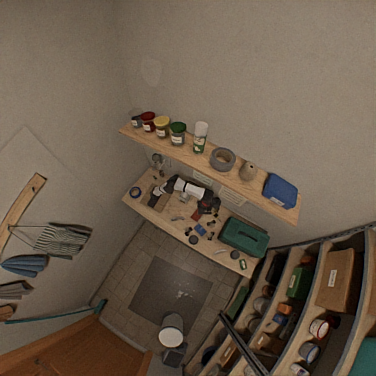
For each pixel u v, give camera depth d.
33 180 0.356
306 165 0.471
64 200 0.589
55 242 0.565
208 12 0.185
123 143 0.844
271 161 0.569
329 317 0.443
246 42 0.236
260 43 0.222
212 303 1.486
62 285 0.722
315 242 0.775
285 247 1.119
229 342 0.898
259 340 0.640
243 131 0.527
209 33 0.248
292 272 0.924
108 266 1.444
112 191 0.993
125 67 0.466
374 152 0.233
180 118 0.638
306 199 0.607
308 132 0.367
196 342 1.210
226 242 0.965
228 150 0.595
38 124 0.287
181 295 1.499
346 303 0.346
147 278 1.542
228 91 0.410
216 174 0.587
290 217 0.536
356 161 0.306
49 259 0.565
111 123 0.657
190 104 0.538
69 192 0.606
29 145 0.288
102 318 1.171
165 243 1.778
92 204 0.837
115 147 0.797
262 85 0.333
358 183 0.349
